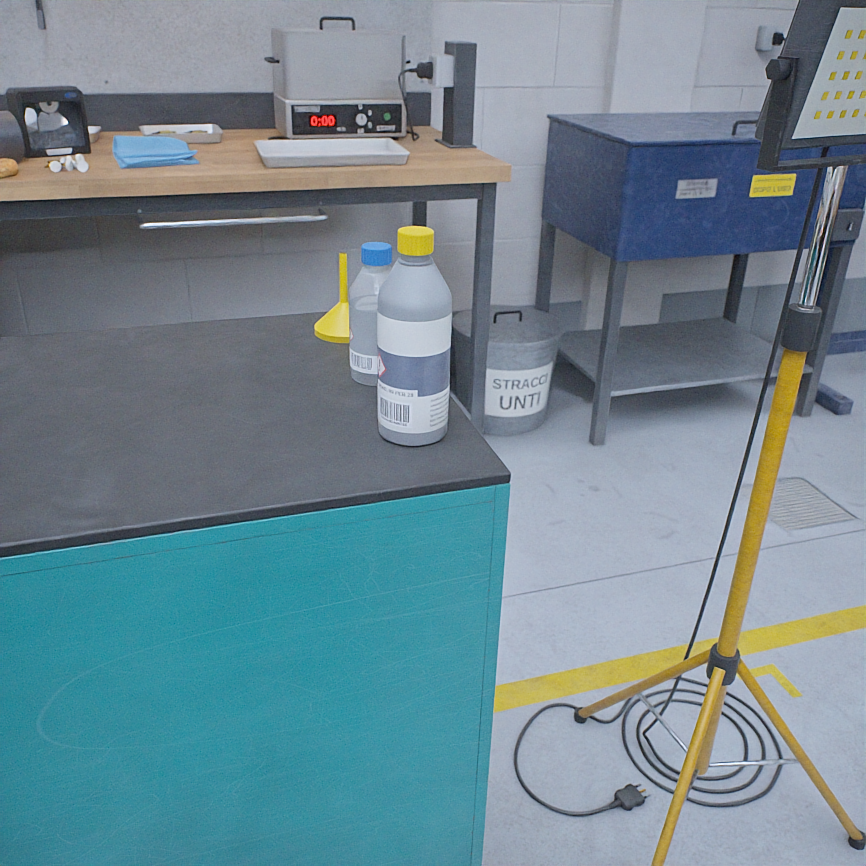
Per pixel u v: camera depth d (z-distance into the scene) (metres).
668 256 2.530
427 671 0.858
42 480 0.746
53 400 0.887
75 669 0.730
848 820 1.458
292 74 2.267
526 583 2.122
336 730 0.855
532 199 3.039
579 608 2.042
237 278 2.838
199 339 1.049
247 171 1.987
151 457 0.787
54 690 0.733
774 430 1.126
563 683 1.818
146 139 2.100
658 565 2.204
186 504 0.718
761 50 3.059
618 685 1.818
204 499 0.726
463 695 0.889
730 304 3.305
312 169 2.030
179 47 2.408
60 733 0.754
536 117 2.911
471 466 0.788
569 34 2.822
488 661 0.879
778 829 1.514
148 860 0.854
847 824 1.460
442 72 2.274
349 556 0.766
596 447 2.767
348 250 2.913
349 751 0.874
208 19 2.400
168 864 0.865
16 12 2.256
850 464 2.712
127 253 2.697
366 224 2.893
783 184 2.543
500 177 2.156
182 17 2.378
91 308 2.736
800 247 1.084
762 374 2.862
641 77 2.901
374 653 0.826
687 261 3.355
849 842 1.491
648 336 3.148
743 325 3.580
